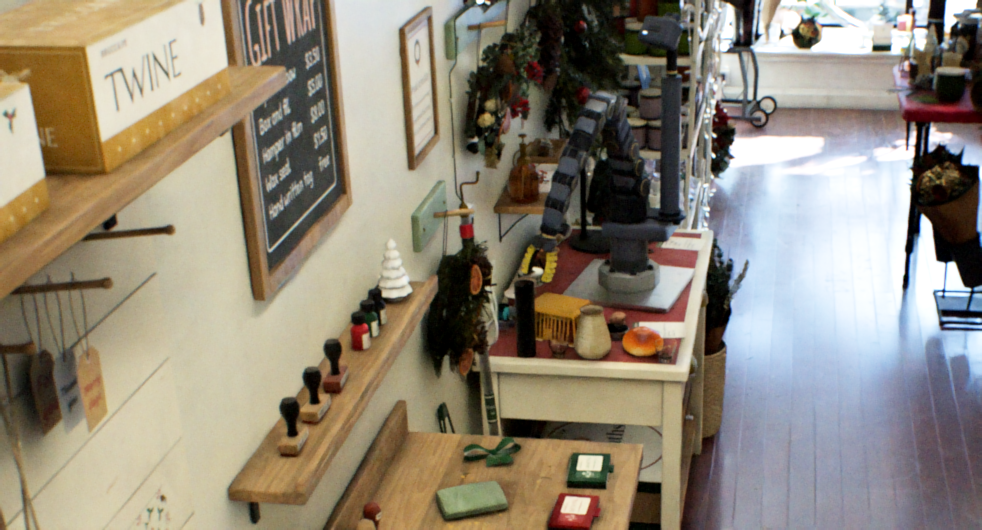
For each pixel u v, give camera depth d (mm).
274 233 2073
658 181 5156
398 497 2630
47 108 1185
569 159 3289
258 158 1994
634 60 4807
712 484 4345
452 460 2754
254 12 1950
